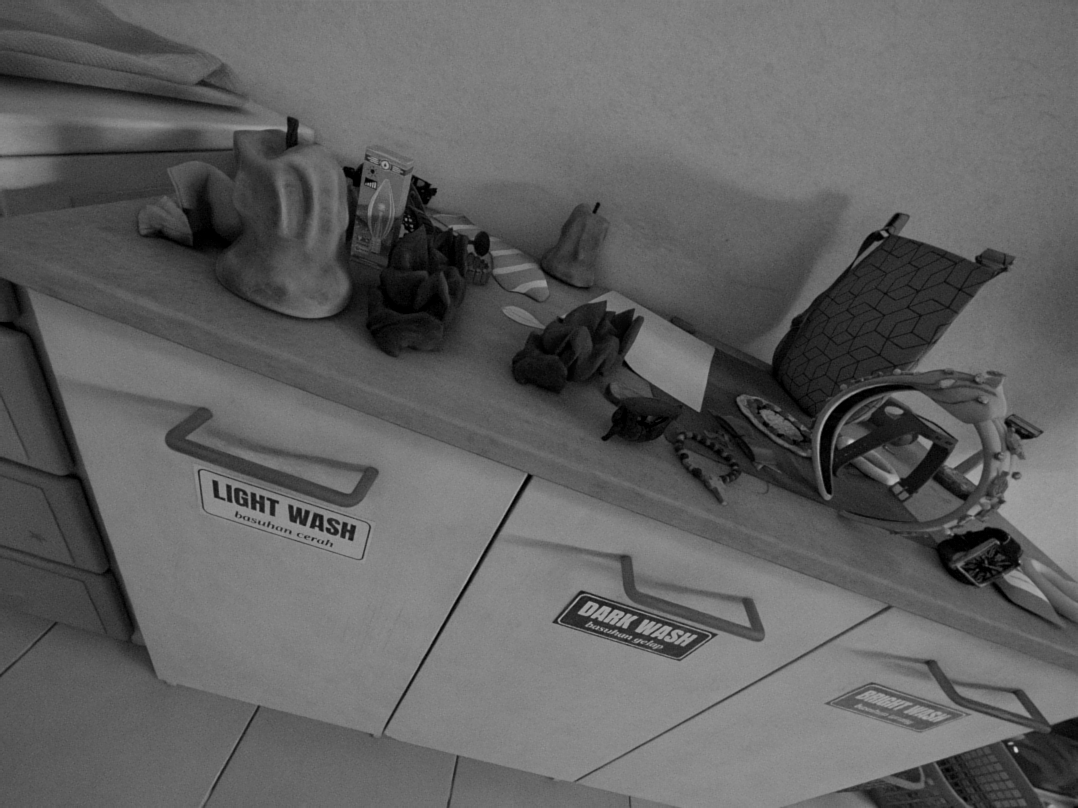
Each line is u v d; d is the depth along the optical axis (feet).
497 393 1.079
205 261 1.016
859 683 1.549
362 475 1.088
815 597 1.270
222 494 1.227
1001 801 3.444
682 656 1.535
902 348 1.669
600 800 2.739
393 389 0.923
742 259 2.296
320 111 2.066
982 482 0.978
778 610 1.324
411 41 1.883
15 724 2.004
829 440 1.404
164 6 1.877
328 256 0.980
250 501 1.234
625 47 1.833
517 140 2.069
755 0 1.711
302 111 2.072
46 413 1.331
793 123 1.934
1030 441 2.793
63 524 1.650
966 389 1.018
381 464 1.100
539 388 1.187
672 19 1.767
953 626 1.206
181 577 1.526
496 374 1.152
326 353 0.927
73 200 1.141
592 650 1.567
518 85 1.943
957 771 3.749
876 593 1.147
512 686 1.807
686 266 2.343
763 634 1.200
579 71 1.894
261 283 0.921
